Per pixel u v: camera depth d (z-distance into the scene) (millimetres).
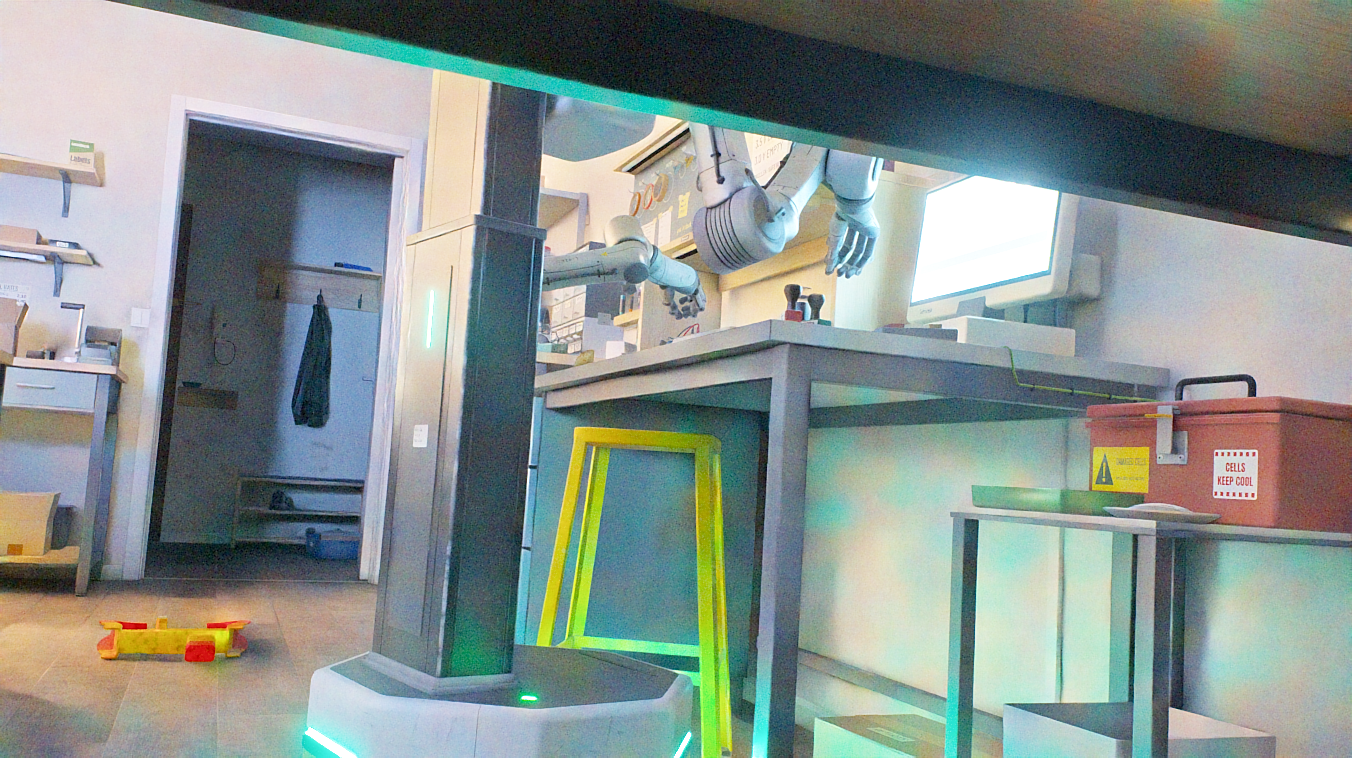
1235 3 417
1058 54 472
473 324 1494
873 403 2316
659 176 3712
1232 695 1554
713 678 1954
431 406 1548
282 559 6018
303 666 2957
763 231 1455
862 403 2334
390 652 1579
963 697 1458
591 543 2316
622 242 2033
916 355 1508
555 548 2029
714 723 1940
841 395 2176
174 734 2176
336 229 7213
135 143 4762
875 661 2358
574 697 1475
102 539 4572
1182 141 543
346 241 7233
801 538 1432
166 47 4827
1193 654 1619
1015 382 1579
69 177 4580
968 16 441
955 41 465
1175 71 483
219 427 6893
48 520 4134
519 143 1561
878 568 2376
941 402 2097
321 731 1520
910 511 2285
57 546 4356
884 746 1716
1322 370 1471
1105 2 422
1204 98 513
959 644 1461
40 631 3273
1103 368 1628
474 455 1490
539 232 1557
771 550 1431
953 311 1917
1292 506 1290
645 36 438
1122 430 1497
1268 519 1288
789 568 1424
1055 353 1740
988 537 2054
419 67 5235
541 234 1559
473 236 1500
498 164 1540
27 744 2046
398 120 5186
